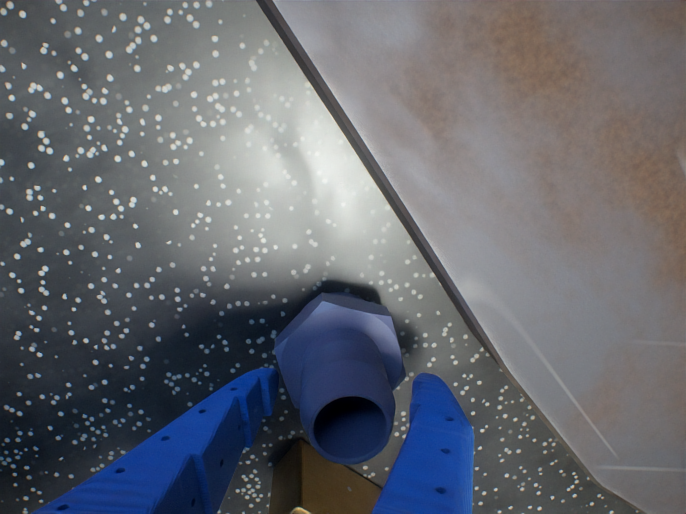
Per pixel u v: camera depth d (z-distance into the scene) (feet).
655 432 0.397
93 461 0.457
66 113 0.363
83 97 0.361
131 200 0.387
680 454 0.406
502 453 0.492
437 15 0.288
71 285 0.404
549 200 0.329
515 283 0.346
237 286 0.416
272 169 0.389
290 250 0.410
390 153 0.311
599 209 0.334
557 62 0.302
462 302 0.349
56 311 0.409
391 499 0.232
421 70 0.297
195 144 0.378
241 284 0.416
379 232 0.412
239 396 0.332
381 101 0.301
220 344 0.431
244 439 0.345
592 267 0.347
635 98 0.313
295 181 0.393
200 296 0.416
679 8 0.298
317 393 0.291
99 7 0.344
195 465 0.274
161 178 0.384
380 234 0.412
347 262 0.417
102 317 0.414
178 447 0.277
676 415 0.393
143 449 0.275
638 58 0.305
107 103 0.364
